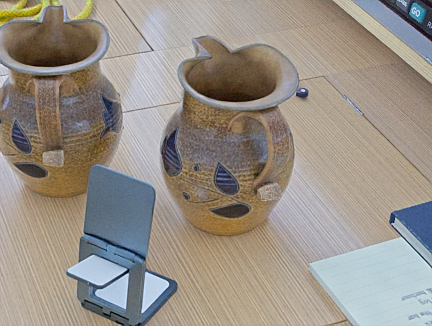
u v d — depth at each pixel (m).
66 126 0.904
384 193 1.001
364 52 1.273
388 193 1.001
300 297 0.861
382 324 0.822
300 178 1.020
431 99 1.172
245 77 0.920
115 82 1.183
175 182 0.888
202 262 0.898
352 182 1.016
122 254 0.787
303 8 1.385
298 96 1.159
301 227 0.948
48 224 0.939
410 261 0.895
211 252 0.911
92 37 0.936
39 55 0.966
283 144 0.822
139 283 0.791
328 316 0.841
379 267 0.886
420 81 1.210
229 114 0.845
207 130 0.859
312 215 0.965
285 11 1.374
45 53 0.968
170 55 1.248
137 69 1.213
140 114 1.121
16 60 0.942
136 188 0.769
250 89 0.925
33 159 0.917
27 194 0.980
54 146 0.899
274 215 0.963
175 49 1.263
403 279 0.873
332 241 0.931
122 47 1.263
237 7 1.381
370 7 1.224
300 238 0.933
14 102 0.911
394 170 1.038
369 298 0.849
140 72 1.207
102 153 0.939
